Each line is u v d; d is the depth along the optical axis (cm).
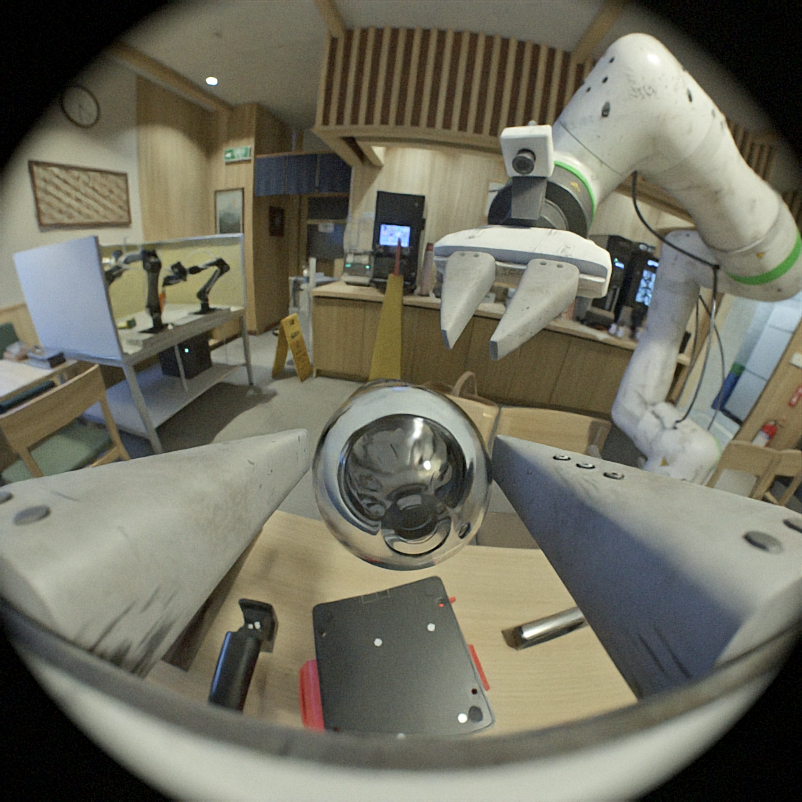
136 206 183.9
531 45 113.7
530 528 6.4
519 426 86.0
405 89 142.9
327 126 158.1
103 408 85.4
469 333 228.4
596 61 112.1
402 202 192.6
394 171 249.4
